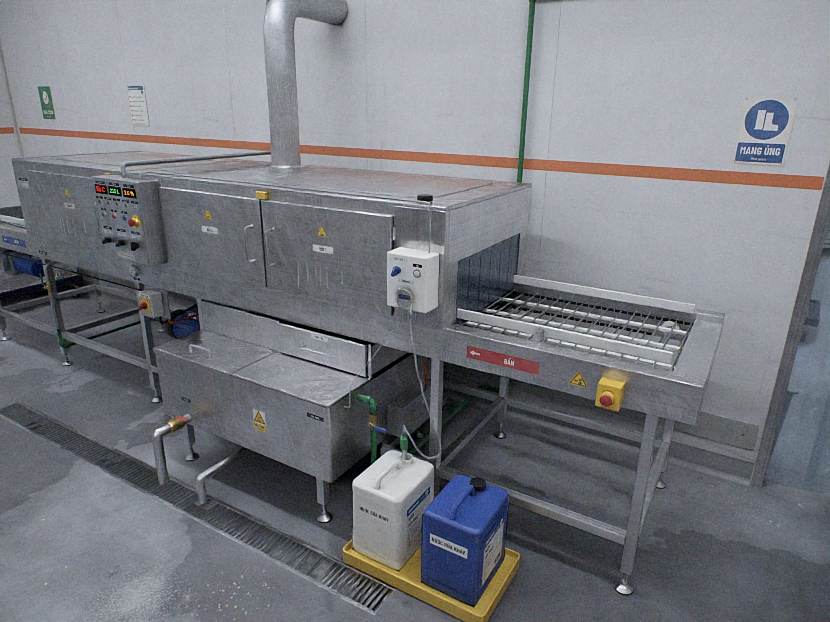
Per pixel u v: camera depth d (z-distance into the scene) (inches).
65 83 193.66
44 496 107.70
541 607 85.62
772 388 108.14
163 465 108.39
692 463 119.82
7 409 138.13
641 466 81.26
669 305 100.20
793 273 101.23
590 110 110.92
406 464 93.83
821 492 112.75
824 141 93.86
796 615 85.03
